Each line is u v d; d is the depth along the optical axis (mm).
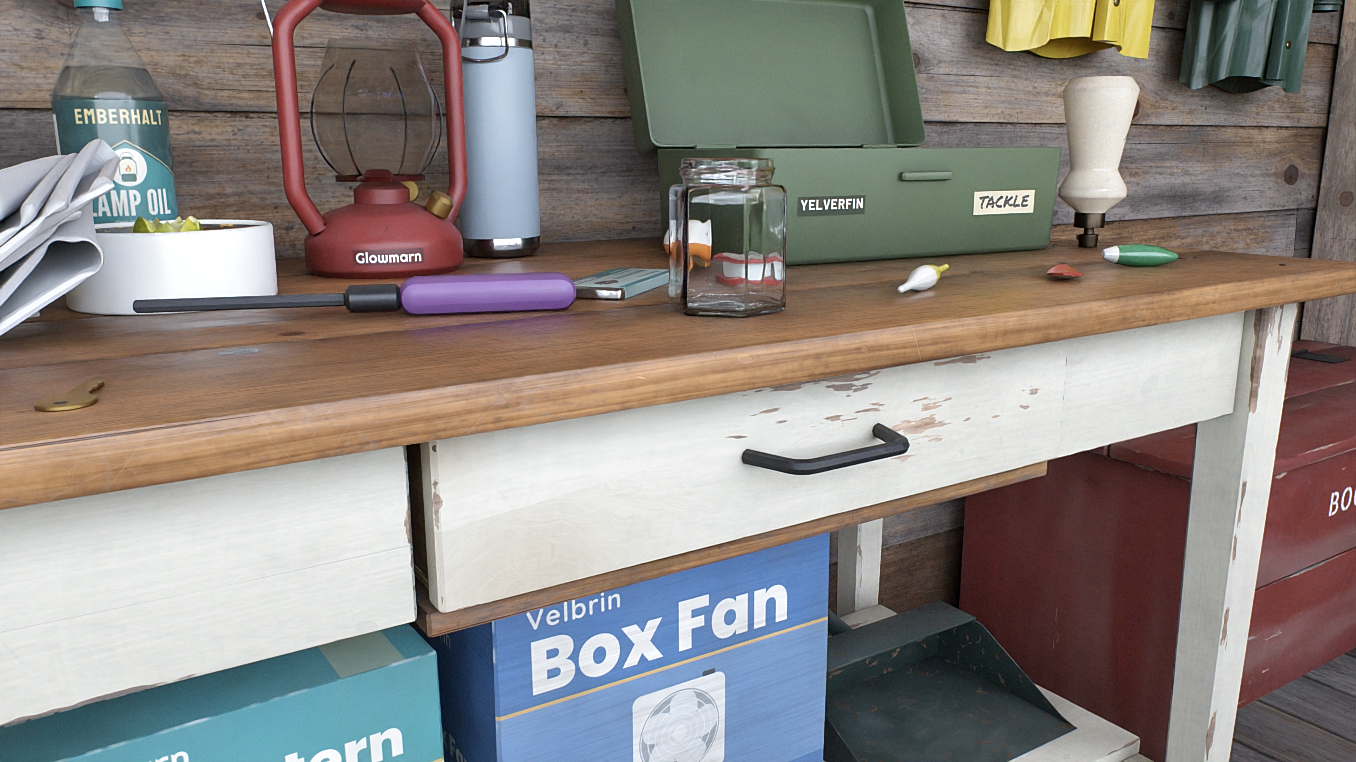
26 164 619
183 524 469
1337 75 2057
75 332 607
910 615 1262
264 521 489
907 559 1648
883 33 1271
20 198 563
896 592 1645
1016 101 1583
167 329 615
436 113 1096
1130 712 1422
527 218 1008
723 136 1169
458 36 966
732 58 1187
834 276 854
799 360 576
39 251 555
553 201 1192
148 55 944
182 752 675
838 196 931
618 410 518
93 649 458
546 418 496
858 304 700
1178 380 894
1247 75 1721
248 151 1008
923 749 1108
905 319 637
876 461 689
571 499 564
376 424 450
